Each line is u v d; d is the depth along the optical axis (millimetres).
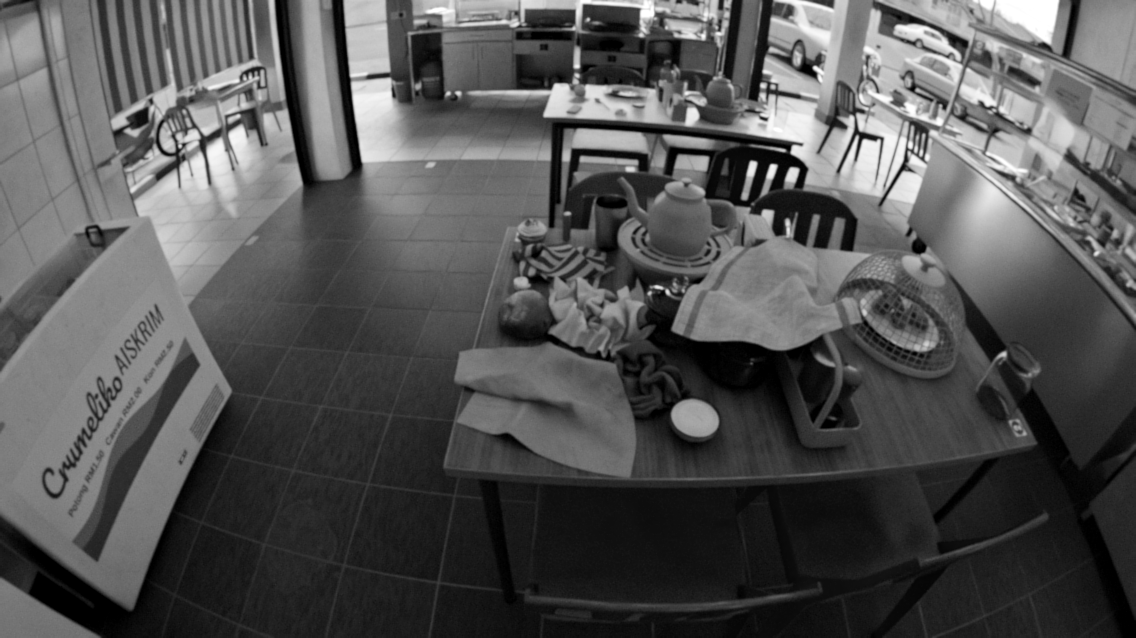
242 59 4416
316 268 2347
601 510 951
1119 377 996
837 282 1078
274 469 1406
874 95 3682
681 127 1980
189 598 963
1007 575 1049
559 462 679
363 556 1218
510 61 4593
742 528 1352
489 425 726
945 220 2338
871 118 6167
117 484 901
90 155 1111
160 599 920
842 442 689
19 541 673
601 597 800
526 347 864
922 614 1031
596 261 1051
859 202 3360
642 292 911
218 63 3983
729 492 980
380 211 2846
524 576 1225
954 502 867
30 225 847
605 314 858
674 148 2644
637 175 1312
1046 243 1489
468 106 4763
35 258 893
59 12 694
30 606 327
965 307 2330
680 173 3447
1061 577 955
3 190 686
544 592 801
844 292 1047
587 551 876
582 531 911
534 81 4996
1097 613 762
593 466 676
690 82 2788
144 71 2841
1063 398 1341
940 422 732
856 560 829
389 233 2632
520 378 773
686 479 664
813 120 5329
